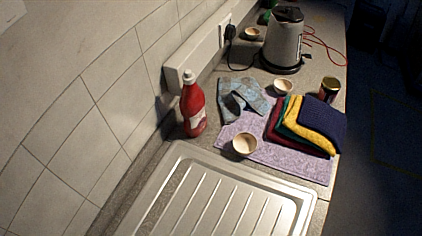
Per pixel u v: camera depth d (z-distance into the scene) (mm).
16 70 223
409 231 1052
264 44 823
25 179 266
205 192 576
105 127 434
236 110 721
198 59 629
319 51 924
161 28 499
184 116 603
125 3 377
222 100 751
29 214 276
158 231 511
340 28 1064
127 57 431
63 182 353
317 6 1231
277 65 817
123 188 541
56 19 258
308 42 968
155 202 557
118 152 499
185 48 592
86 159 403
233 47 949
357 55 2357
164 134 667
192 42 608
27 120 262
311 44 958
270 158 619
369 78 2099
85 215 430
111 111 438
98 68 369
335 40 984
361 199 1321
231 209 543
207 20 683
